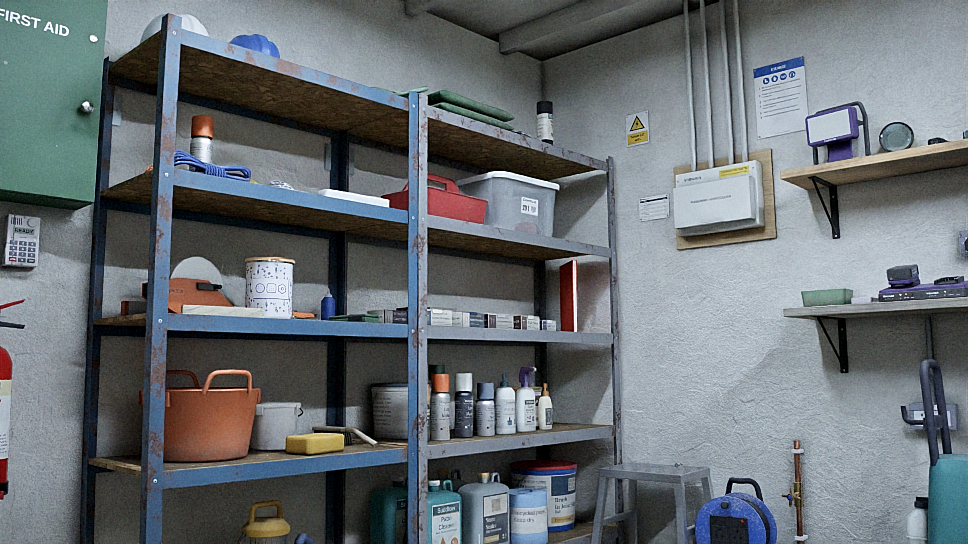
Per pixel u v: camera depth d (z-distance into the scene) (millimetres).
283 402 2627
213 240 2595
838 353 2876
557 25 3523
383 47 3223
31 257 2143
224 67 2345
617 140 3640
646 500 3375
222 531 2520
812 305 2827
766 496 3015
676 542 3260
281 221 2734
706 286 3269
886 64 2837
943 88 2696
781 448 2992
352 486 2912
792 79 3079
